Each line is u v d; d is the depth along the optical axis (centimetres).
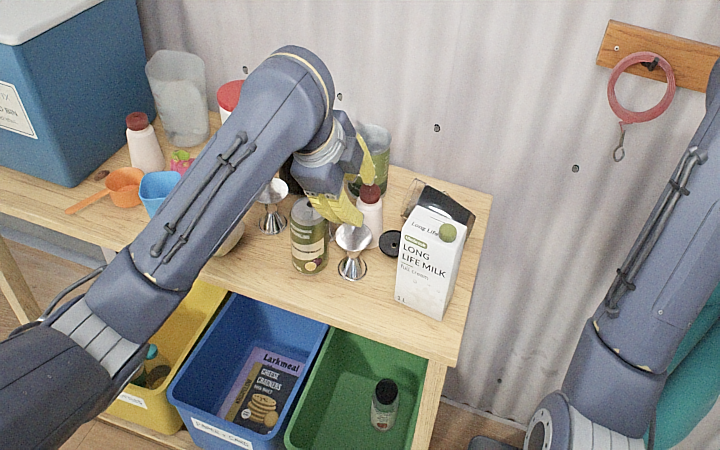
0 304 166.9
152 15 111.6
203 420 125.9
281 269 89.8
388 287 90.2
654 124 94.4
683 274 43.4
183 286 57.2
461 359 150.1
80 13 87.9
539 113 99.3
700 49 83.1
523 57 95.1
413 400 157.0
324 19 100.1
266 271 89.1
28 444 35.8
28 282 174.0
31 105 84.9
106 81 97.4
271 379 154.3
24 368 38.8
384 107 107.6
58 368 42.0
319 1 98.0
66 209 87.9
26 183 95.9
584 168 104.4
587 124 99.3
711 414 135.5
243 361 158.4
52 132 88.5
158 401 128.0
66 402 41.6
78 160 95.6
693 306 44.4
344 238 89.1
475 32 93.5
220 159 52.5
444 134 108.4
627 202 105.1
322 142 59.6
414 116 107.4
